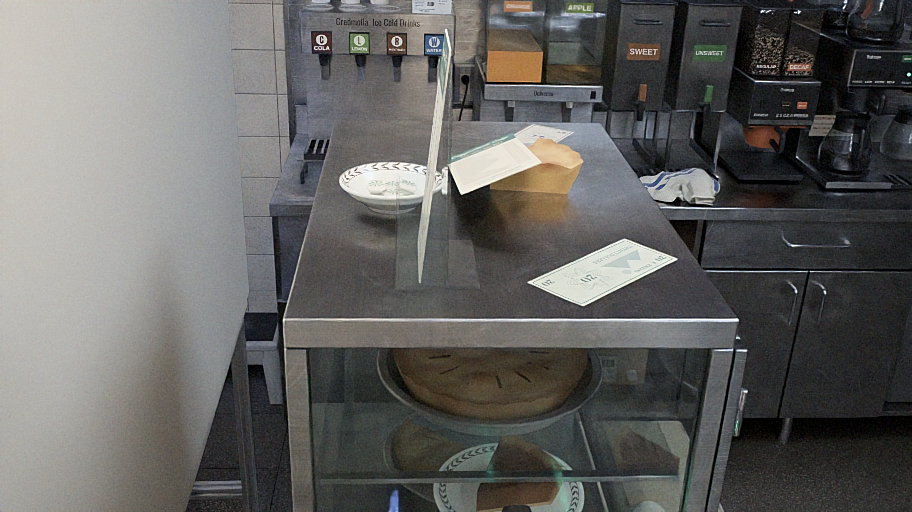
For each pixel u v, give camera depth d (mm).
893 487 2886
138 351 1254
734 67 2870
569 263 882
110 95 1129
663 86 2773
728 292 2753
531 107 2821
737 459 2994
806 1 3104
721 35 2717
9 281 826
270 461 2907
